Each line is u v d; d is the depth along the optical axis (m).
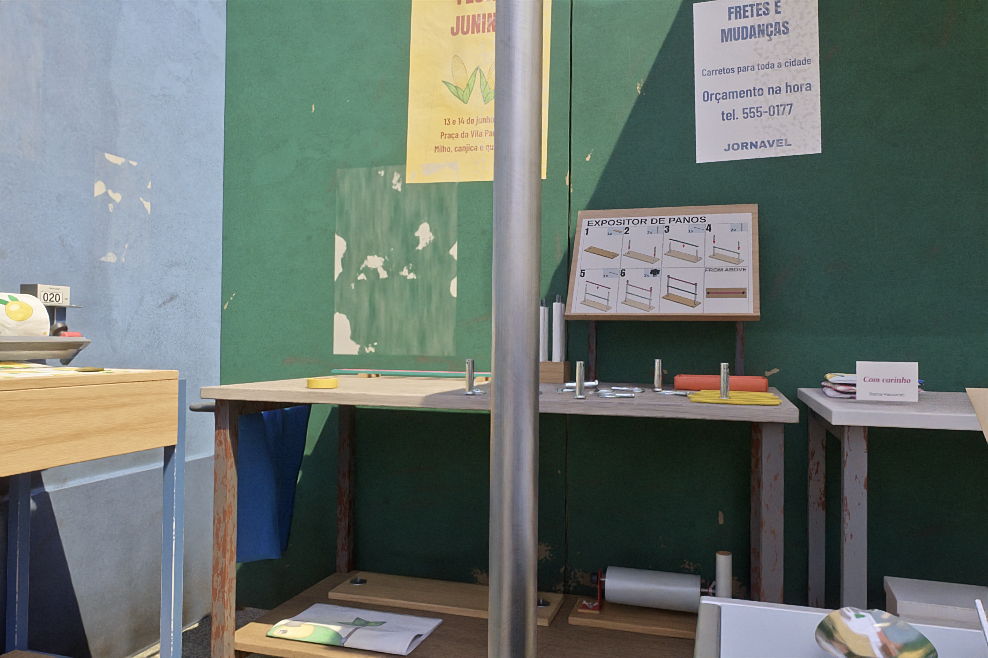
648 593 1.754
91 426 1.322
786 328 1.893
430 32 2.195
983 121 1.773
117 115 1.983
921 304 1.804
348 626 1.692
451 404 1.453
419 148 2.198
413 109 2.206
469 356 2.141
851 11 1.863
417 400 1.474
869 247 1.840
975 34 1.782
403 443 2.196
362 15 2.262
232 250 2.382
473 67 2.154
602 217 1.972
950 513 1.778
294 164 2.322
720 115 1.950
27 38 1.727
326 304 2.279
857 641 0.293
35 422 1.215
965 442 1.772
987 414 0.084
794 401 1.884
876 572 1.822
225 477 1.627
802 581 1.871
